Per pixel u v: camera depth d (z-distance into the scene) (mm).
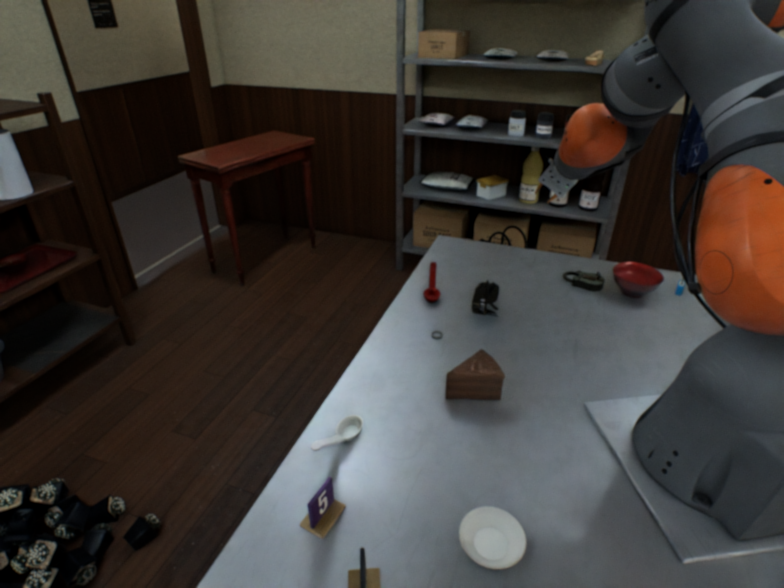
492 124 2770
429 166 3091
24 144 2156
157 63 4320
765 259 544
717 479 699
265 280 2994
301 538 684
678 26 664
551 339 1085
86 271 2562
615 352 1045
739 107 621
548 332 1108
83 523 1552
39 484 1735
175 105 4598
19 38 2064
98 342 2453
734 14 626
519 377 977
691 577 638
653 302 1217
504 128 2688
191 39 3031
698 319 1152
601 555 663
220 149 2793
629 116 895
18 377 1959
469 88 2778
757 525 653
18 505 1494
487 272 1347
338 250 3346
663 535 688
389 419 880
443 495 745
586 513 718
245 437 1929
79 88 3688
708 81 655
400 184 2811
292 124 3276
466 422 874
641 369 997
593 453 813
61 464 1810
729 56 628
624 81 858
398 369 998
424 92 2876
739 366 662
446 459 803
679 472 722
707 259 601
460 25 2634
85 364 2305
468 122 2601
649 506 718
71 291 2500
